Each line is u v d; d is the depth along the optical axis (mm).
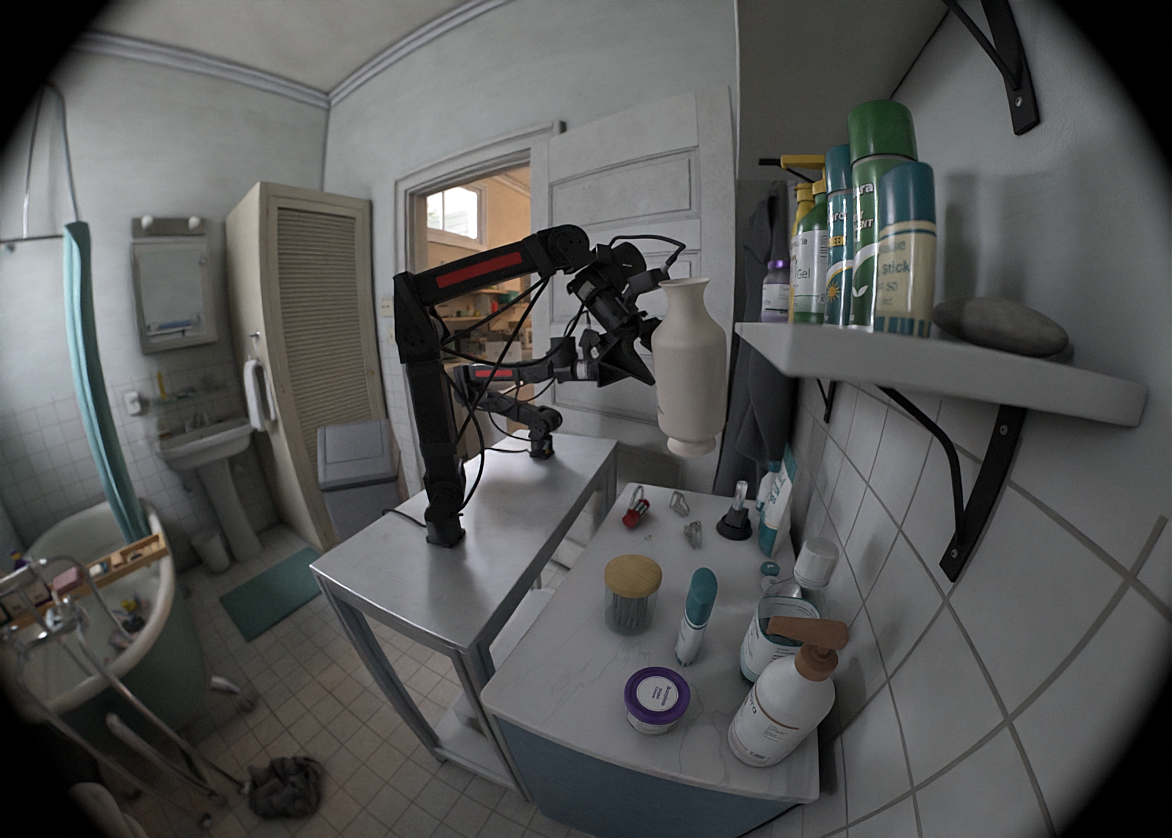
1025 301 116
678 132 832
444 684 1007
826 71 211
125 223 760
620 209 1038
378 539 553
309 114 1469
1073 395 62
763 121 341
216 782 408
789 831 202
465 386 932
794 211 831
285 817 412
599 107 1065
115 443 720
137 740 247
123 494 741
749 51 213
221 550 1330
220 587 1210
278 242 1211
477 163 1320
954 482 158
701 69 875
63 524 594
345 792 551
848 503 405
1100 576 52
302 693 835
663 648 384
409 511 652
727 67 838
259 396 1315
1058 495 89
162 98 640
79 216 433
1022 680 74
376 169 1562
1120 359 54
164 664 436
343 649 1074
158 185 846
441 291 435
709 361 405
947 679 131
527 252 446
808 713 183
